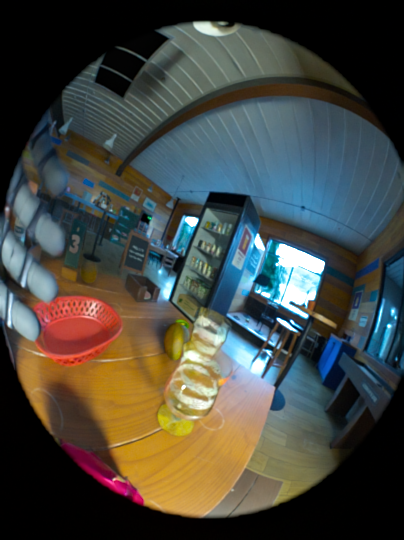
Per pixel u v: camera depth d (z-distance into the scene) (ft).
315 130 3.032
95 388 0.397
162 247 15.139
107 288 1.463
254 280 13.024
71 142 5.828
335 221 7.400
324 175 4.990
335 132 2.221
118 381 0.558
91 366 0.498
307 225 10.861
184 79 2.977
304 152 4.706
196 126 6.539
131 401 0.492
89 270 1.142
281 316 11.817
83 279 1.128
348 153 2.481
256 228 7.168
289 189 8.347
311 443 1.247
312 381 5.368
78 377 0.357
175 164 12.189
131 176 15.816
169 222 22.483
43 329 0.313
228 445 0.430
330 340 7.064
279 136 4.812
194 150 9.195
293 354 3.868
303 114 2.716
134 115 5.683
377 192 2.139
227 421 0.624
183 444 0.379
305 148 4.423
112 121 5.966
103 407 0.335
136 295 1.654
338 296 8.707
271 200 11.096
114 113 5.024
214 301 5.953
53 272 0.797
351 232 6.603
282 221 13.312
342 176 3.925
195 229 6.960
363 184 2.880
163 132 6.010
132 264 9.140
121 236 17.959
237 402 0.831
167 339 1.059
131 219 18.413
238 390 0.980
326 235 9.854
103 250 10.970
